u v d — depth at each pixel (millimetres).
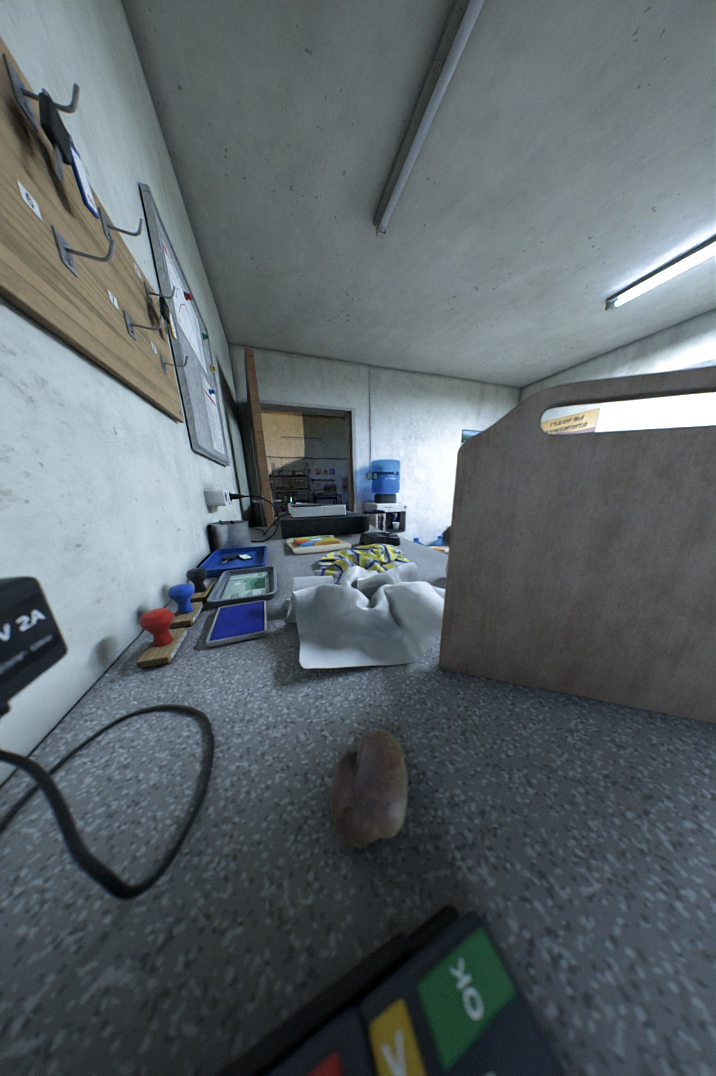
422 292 1358
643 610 190
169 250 621
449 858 127
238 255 1130
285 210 950
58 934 107
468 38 590
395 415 2341
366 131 742
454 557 222
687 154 802
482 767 168
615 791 154
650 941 103
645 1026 87
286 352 1939
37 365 228
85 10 386
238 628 327
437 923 103
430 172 840
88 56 379
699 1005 91
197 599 411
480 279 1277
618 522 179
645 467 167
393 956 92
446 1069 68
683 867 123
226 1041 86
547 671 225
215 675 254
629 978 96
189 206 933
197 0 540
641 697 207
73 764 173
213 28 573
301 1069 67
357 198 913
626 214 978
